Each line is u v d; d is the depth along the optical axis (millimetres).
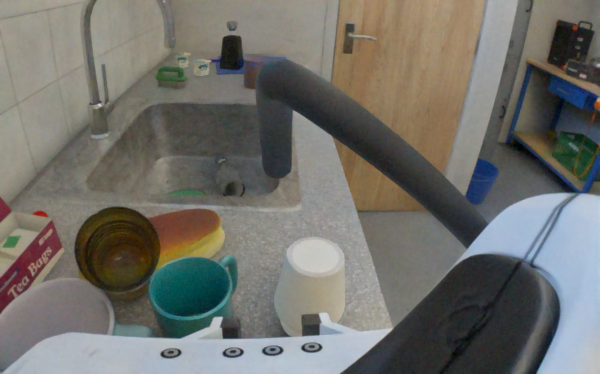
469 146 1936
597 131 2610
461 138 1902
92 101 716
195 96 1037
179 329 287
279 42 1592
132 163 847
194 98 1009
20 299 271
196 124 1015
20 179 551
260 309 405
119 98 999
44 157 630
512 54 2361
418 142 1916
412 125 1861
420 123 1858
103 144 732
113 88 959
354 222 564
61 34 651
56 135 673
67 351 113
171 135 1023
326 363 115
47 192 559
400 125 1857
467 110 1818
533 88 2987
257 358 120
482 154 2788
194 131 1024
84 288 304
